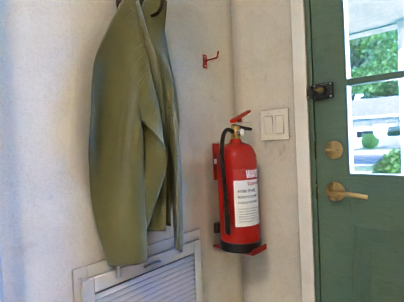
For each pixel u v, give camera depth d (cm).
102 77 88.5
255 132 131.3
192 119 118.2
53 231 81.4
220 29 130.7
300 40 115.5
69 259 84.2
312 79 114.9
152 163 89.9
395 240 100.5
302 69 115.6
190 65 117.9
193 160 118.2
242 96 134.6
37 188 78.8
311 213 116.4
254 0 128.5
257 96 129.8
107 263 90.0
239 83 135.2
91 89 83.3
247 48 131.8
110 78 90.5
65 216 83.7
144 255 87.5
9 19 74.8
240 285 137.9
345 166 108.9
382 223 102.2
